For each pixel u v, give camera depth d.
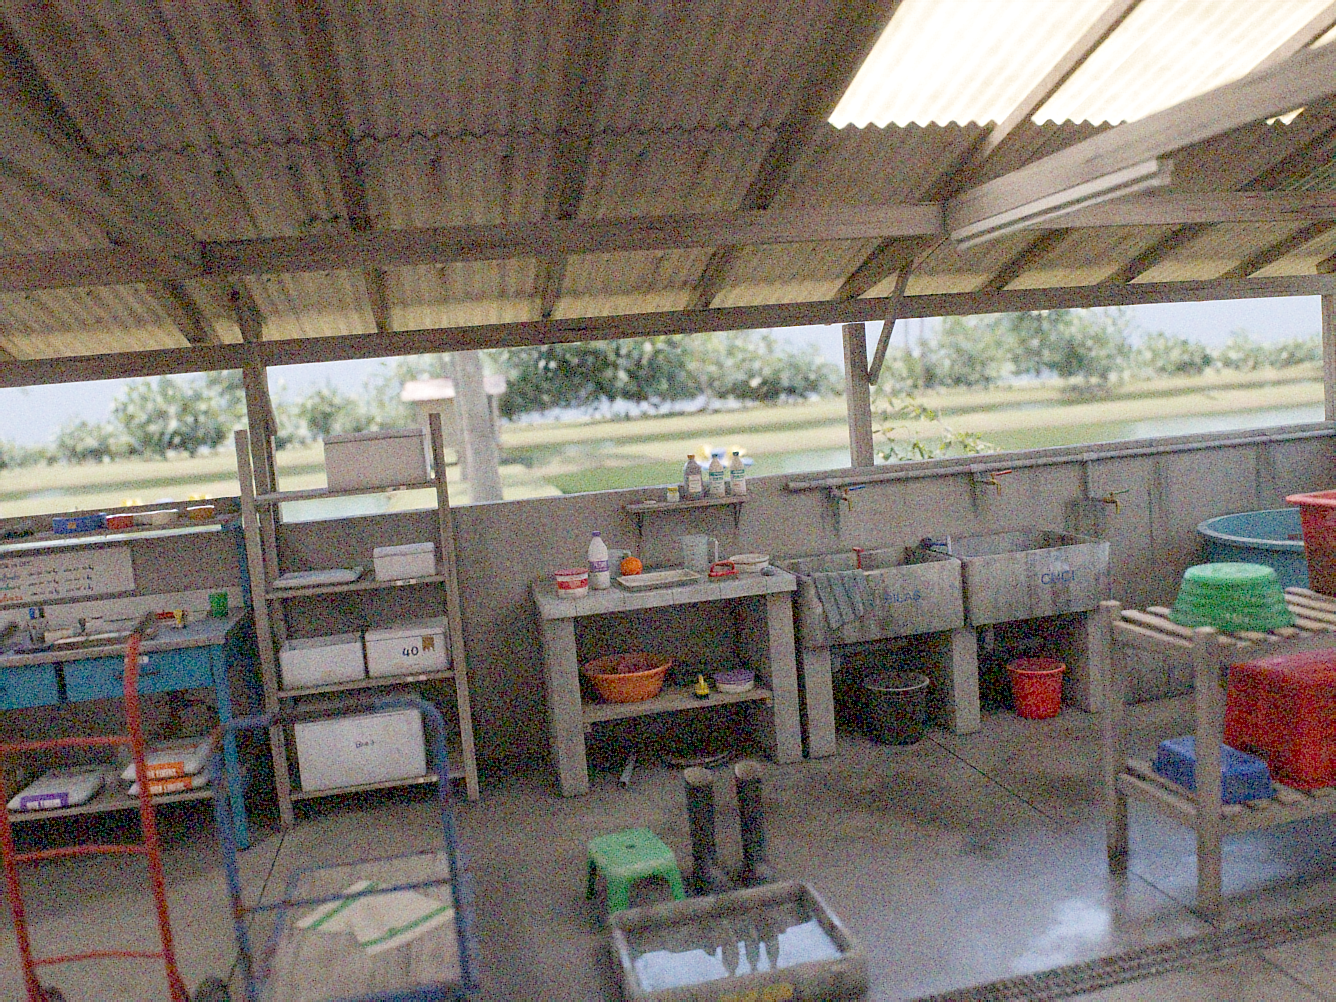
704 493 5.005
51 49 2.644
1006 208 3.643
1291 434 5.599
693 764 4.590
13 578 4.413
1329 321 5.708
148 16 2.564
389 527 4.726
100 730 4.536
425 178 3.599
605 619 4.953
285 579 4.339
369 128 3.272
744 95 3.332
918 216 4.086
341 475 4.281
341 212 3.759
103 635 3.977
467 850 3.477
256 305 4.447
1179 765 3.246
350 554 4.701
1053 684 4.853
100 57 2.684
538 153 3.529
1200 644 2.936
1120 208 4.255
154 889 2.584
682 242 3.913
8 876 2.569
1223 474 5.572
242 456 4.151
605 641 4.961
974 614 4.678
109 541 4.493
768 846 3.761
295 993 2.651
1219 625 3.072
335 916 3.060
